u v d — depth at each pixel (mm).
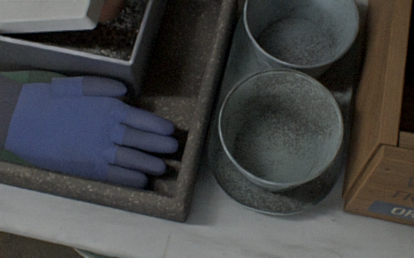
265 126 776
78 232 727
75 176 698
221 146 770
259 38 828
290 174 750
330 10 802
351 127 774
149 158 715
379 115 593
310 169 753
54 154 713
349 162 731
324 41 827
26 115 716
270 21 835
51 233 727
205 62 801
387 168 587
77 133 715
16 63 756
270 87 740
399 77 603
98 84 720
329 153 702
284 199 743
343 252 720
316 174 663
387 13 667
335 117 703
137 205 699
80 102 719
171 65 799
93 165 714
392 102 592
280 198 743
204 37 817
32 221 732
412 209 674
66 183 693
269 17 827
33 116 717
